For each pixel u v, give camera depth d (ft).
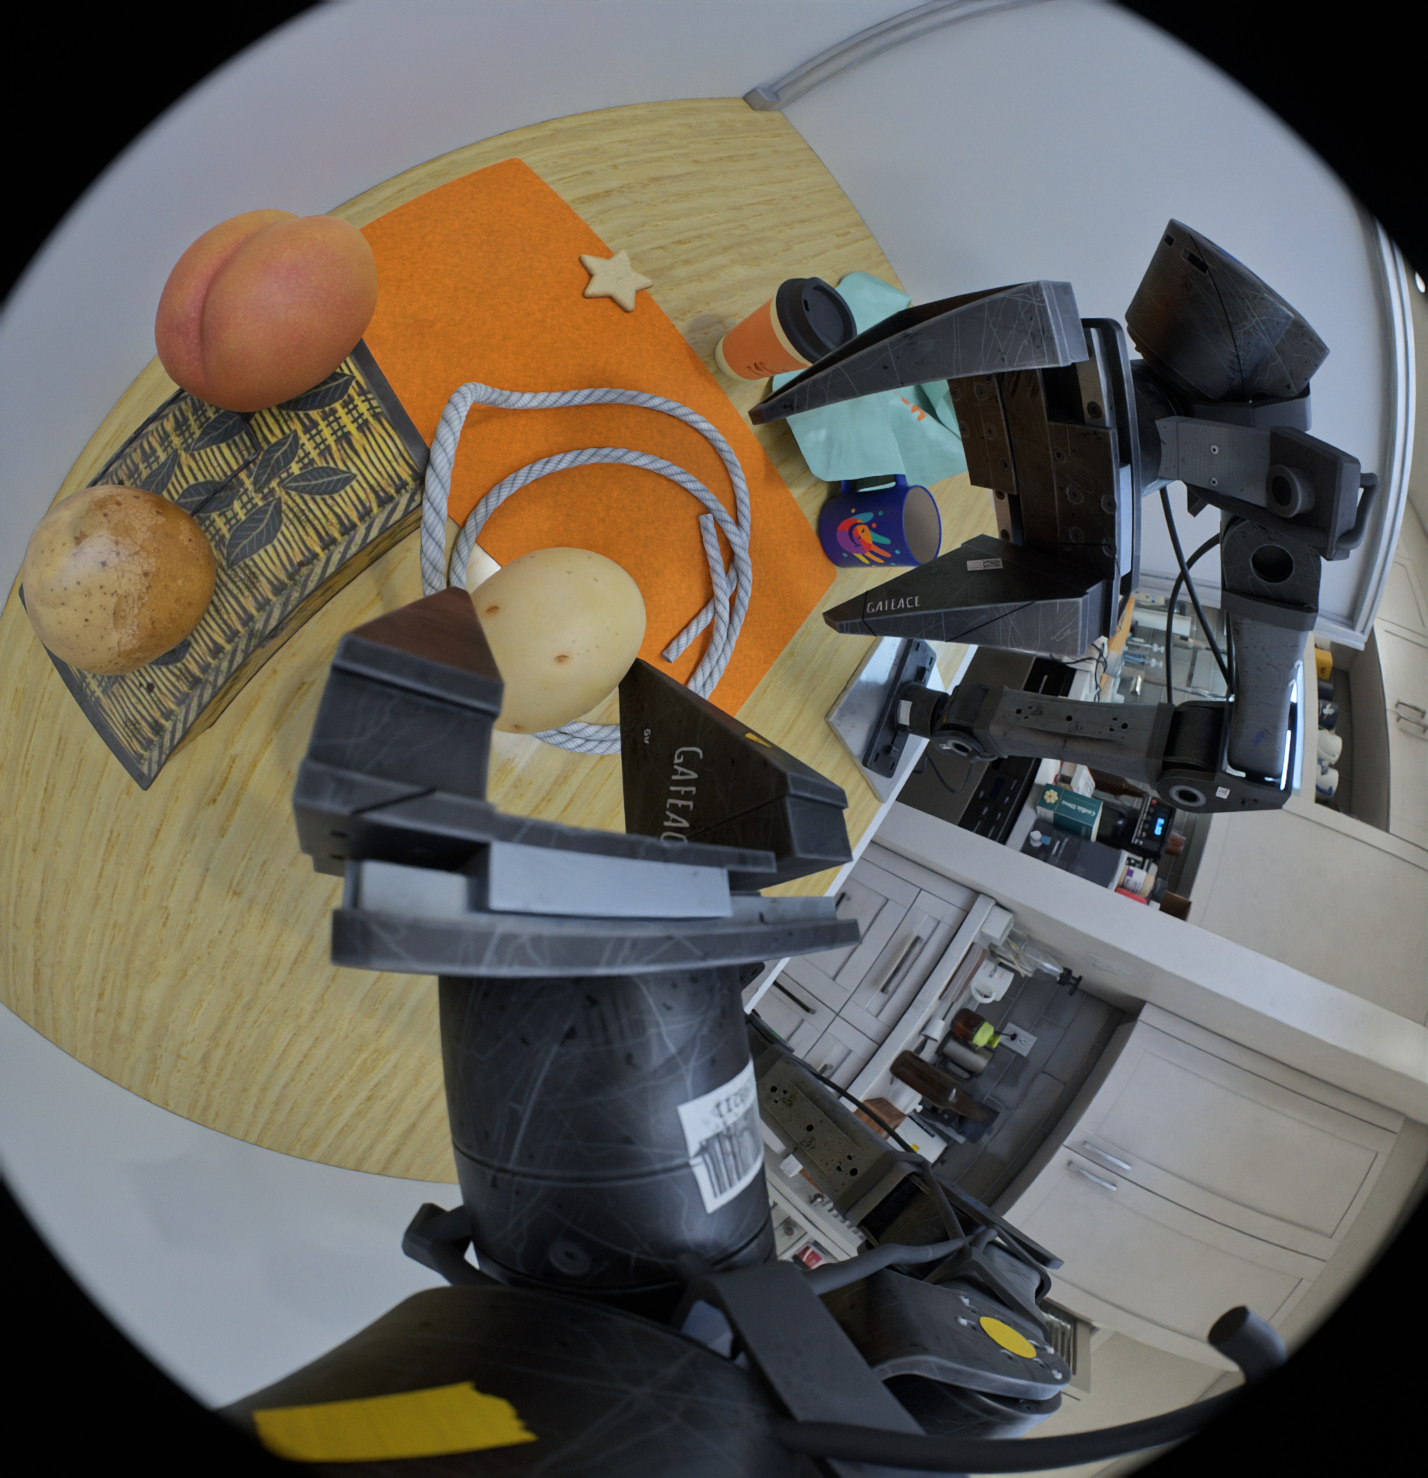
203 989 0.638
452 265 0.610
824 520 1.455
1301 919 1.723
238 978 0.712
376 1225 0.789
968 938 2.912
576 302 0.817
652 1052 0.199
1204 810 0.874
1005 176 0.665
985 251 1.038
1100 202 0.526
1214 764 0.806
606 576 0.465
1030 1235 1.813
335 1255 0.550
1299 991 1.058
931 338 0.290
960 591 0.498
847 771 1.941
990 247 1.007
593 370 0.914
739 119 0.728
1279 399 0.181
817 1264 3.538
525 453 0.899
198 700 0.409
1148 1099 1.975
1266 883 2.131
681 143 0.708
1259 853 2.291
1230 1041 1.738
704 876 0.246
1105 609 0.434
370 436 0.459
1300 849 1.974
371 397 0.441
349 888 0.173
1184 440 0.307
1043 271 0.962
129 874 0.496
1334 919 1.443
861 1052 2.902
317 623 0.743
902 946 3.223
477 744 0.198
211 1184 0.412
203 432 0.290
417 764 0.174
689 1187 0.169
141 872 0.522
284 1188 0.642
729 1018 0.244
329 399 0.399
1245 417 0.238
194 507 0.322
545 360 0.840
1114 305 0.878
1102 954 2.363
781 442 1.310
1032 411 0.377
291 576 0.458
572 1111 0.173
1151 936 1.972
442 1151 1.186
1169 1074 1.976
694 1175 0.174
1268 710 0.523
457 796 0.171
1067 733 1.240
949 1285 0.233
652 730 0.496
